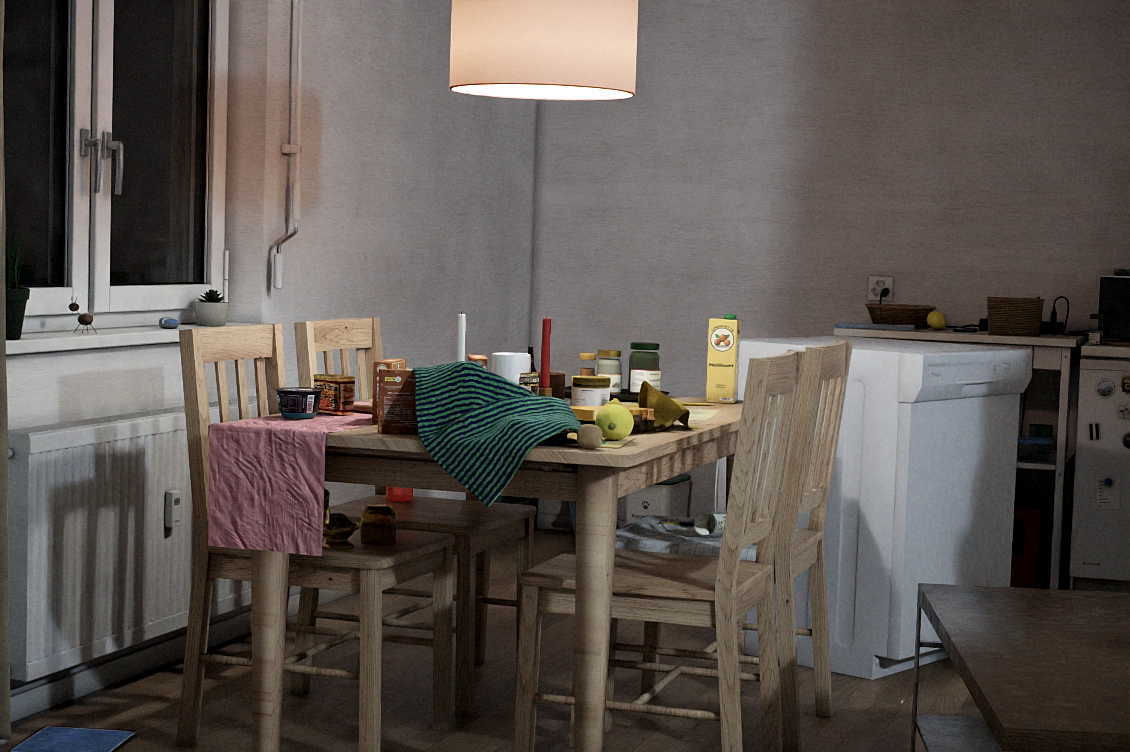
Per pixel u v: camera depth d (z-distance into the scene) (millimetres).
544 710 4586
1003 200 6808
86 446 4323
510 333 7226
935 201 6887
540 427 3637
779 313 7101
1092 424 6160
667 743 4320
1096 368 6150
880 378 4977
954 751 3711
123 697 4577
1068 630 3525
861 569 5035
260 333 4399
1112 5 6646
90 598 4377
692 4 7142
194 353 4096
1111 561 6170
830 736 4429
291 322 5523
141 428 4539
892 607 4977
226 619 5241
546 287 7399
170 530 4693
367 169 5952
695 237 7191
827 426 4434
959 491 5152
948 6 6832
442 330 6595
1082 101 6698
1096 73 6677
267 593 3909
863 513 5025
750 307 7136
